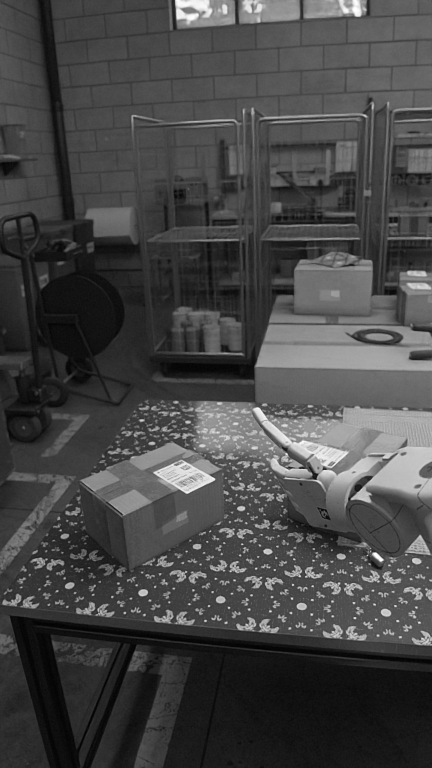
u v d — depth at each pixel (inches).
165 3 219.22
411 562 39.38
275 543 42.08
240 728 58.73
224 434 59.12
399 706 60.20
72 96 238.58
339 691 62.43
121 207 239.63
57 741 42.44
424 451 22.17
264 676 64.83
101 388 151.26
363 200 128.36
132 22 223.82
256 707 61.03
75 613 36.21
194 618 35.40
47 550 42.27
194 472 42.84
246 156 133.69
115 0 221.69
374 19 209.49
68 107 240.59
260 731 58.31
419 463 21.56
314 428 59.56
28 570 40.19
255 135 133.39
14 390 128.96
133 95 234.45
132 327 205.83
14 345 183.89
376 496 22.09
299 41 216.66
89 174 249.98
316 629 34.13
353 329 80.60
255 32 218.16
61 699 42.24
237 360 149.25
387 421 60.14
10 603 37.12
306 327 82.32
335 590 37.19
